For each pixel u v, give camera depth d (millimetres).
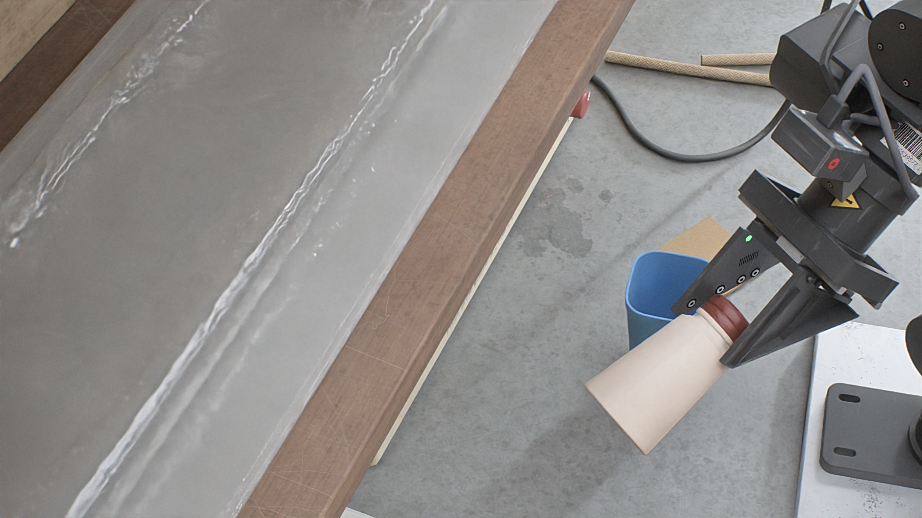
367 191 729
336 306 684
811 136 929
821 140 924
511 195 729
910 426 1113
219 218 720
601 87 1395
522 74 780
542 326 1223
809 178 1320
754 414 1163
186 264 702
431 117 761
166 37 805
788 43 1012
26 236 716
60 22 815
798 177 1321
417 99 770
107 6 823
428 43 797
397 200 725
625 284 1249
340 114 764
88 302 689
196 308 685
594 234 1285
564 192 1317
